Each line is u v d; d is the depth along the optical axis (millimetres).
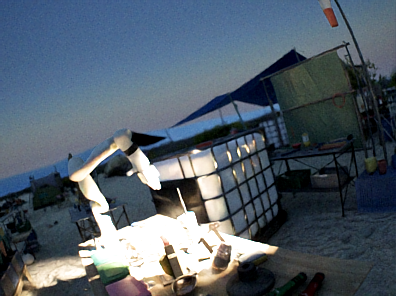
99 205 1492
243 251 1010
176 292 841
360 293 1161
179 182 2329
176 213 2474
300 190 2958
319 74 3014
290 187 3155
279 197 2880
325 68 2907
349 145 2908
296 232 2521
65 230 5643
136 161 1130
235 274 844
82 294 2248
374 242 1642
